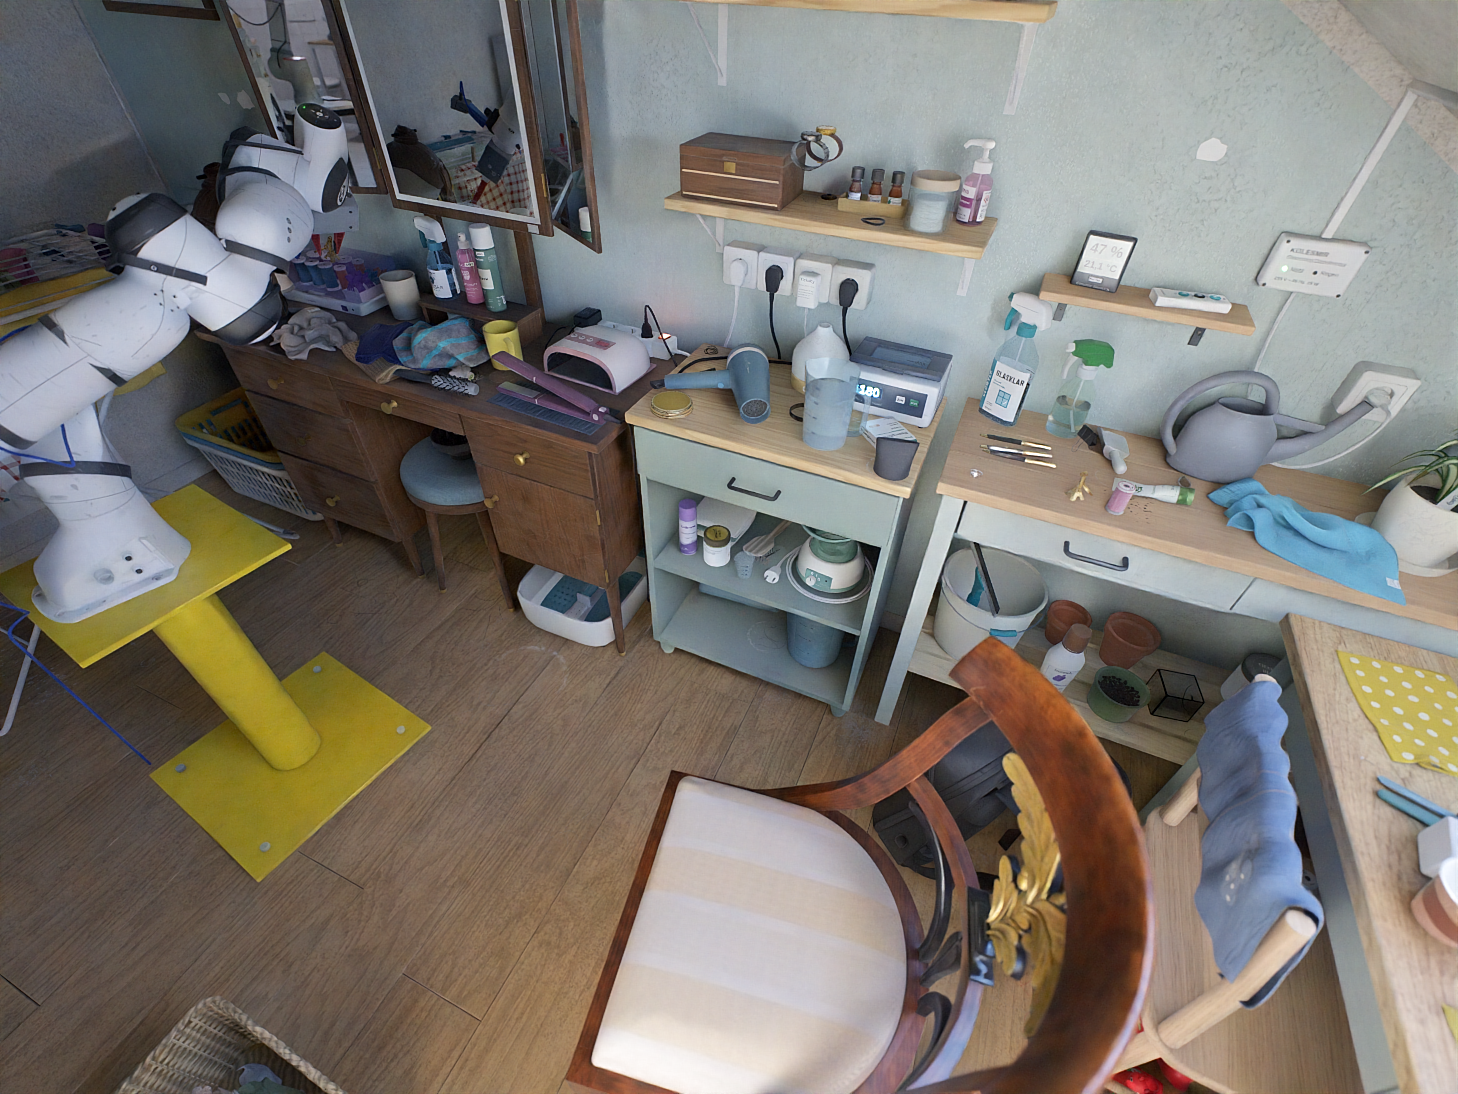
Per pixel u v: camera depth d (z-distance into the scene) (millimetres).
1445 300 1035
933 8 917
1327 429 1145
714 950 894
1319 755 867
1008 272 1261
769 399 1313
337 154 1226
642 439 1368
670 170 1404
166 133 1939
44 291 1485
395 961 1291
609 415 1354
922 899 1408
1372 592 1005
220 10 1610
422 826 1491
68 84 1824
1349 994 748
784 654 1798
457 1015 1229
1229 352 1195
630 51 1292
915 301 1365
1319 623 1027
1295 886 664
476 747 1644
